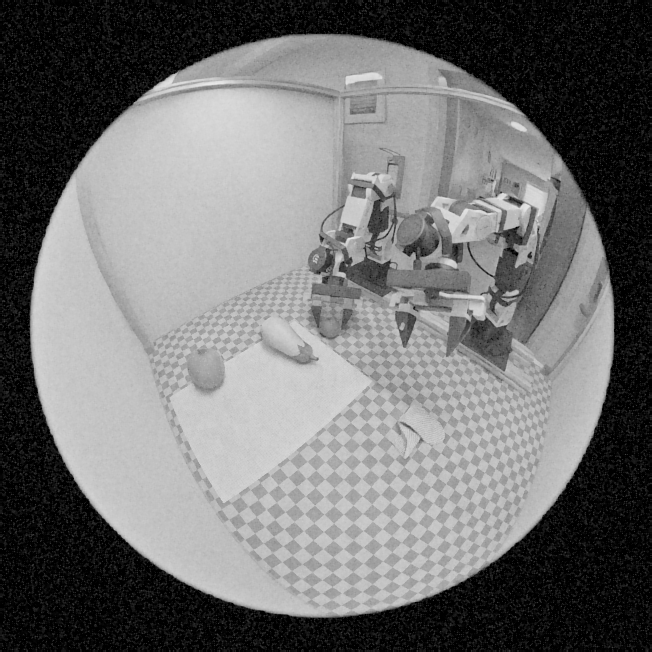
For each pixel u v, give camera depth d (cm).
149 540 8.1
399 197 132.4
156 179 36.8
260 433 40.4
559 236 92.2
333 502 30.6
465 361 53.6
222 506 28.4
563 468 16.8
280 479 33.7
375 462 36.1
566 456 18.4
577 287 63.2
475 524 22.8
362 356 55.8
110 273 37.6
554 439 27.2
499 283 42.7
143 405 31.5
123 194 32.1
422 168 108.7
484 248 357.1
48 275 10.7
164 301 56.3
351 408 45.1
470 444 36.4
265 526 26.6
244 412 43.7
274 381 50.0
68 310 15.9
